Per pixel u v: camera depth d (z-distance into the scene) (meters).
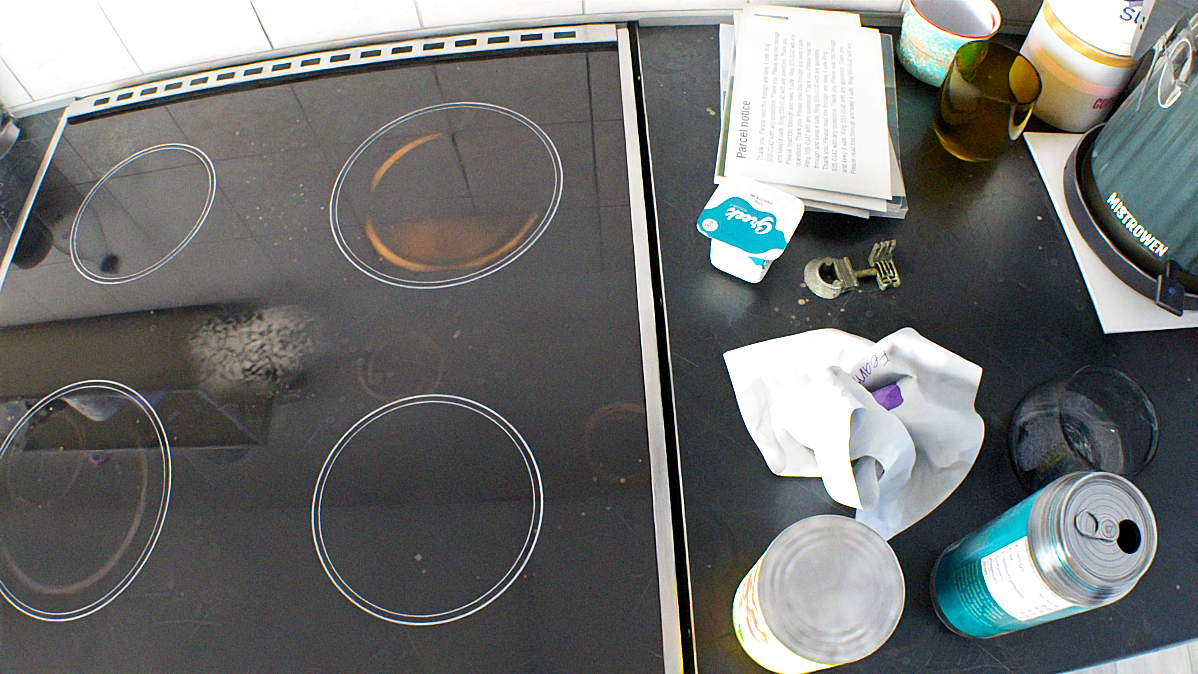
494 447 0.485
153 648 0.425
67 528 0.459
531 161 0.587
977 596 0.377
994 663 0.430
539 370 0.508
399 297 0.535
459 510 0.467
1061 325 0.534
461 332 0.521
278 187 0.584
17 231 0.578
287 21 0.638
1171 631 0.430
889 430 0.423
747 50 0.622
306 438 0.488
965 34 0.641
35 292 0.548
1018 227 0.574
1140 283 0.528
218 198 0.582
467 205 0.569
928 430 0.439
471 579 0.448
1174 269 0.500
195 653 0.424
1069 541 0.301
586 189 0.573
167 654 0.423
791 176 0.559
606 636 0.432
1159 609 0.437
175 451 0.485
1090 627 0.436
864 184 0.556
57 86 0.653
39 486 0.472
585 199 0.569
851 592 0.357
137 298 0.541
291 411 0.497
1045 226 0.575
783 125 0.583
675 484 0.528
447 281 0.540
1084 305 0.542
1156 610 0.437
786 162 0.565
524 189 0.575
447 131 0.604
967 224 0.575
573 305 0.529
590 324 0.522
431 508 0.467
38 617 0.430
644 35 0.673
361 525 0.462
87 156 0.615
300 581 0.446
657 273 0.595
